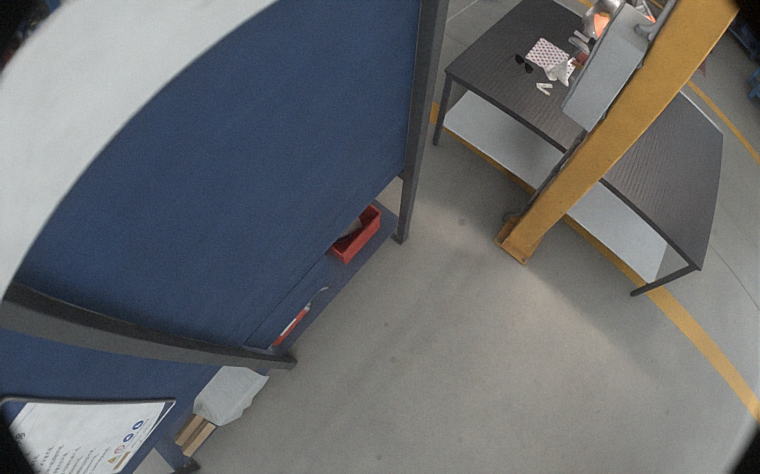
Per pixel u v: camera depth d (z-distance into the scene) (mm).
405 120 1245
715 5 513
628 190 1701
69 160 311
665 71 816
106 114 326
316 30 605
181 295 792
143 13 282
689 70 740
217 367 1263
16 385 389
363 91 896
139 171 483
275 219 964
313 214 1144
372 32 743
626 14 857
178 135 511
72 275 454
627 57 845
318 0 550
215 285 906
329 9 588
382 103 1024
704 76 3178
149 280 655
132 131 426
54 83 238
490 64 1952
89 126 313
